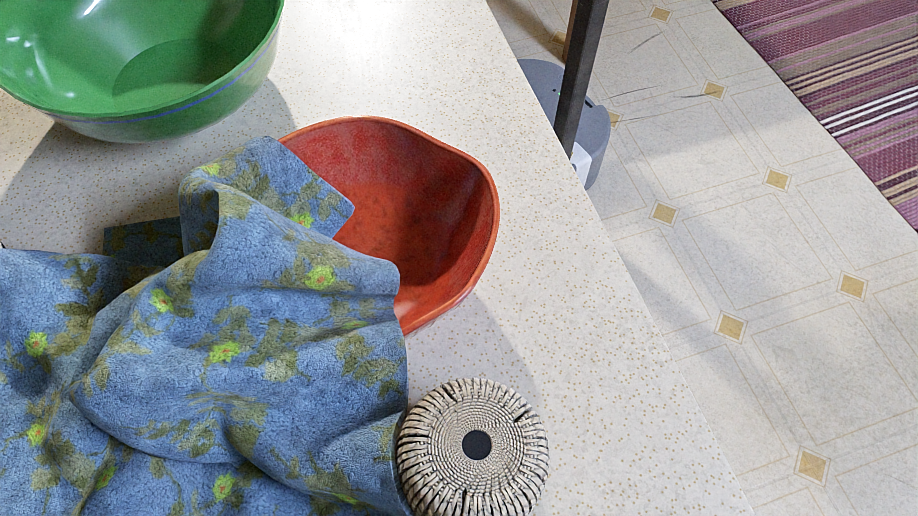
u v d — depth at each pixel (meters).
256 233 0.327
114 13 0.510
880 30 1.834
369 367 0.333
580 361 0.402
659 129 1.666
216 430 0.347
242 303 0.342
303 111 0.498
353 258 0.352
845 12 1.869
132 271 0.408
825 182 1.588
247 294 0.342
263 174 0.393
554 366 0.400
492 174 0.470
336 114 0.497
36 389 0.383
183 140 0.484
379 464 0.311
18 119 0.493
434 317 0.346
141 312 0.334
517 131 0.489
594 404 0.389
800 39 1.814
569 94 1.212
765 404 1.320
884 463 1.265
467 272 0.385
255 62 0.424
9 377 0.385
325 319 0.354
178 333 0.338
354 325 0.350
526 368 0.400
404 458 0.304
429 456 0.300
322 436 0.332
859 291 1.444
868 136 1.649
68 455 0.353
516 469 0.300
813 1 1.891
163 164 0.473
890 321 1.410
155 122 0.409
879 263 1.479
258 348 0.329
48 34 0.479
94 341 0.348
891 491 1.239
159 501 0.343
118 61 0.511
